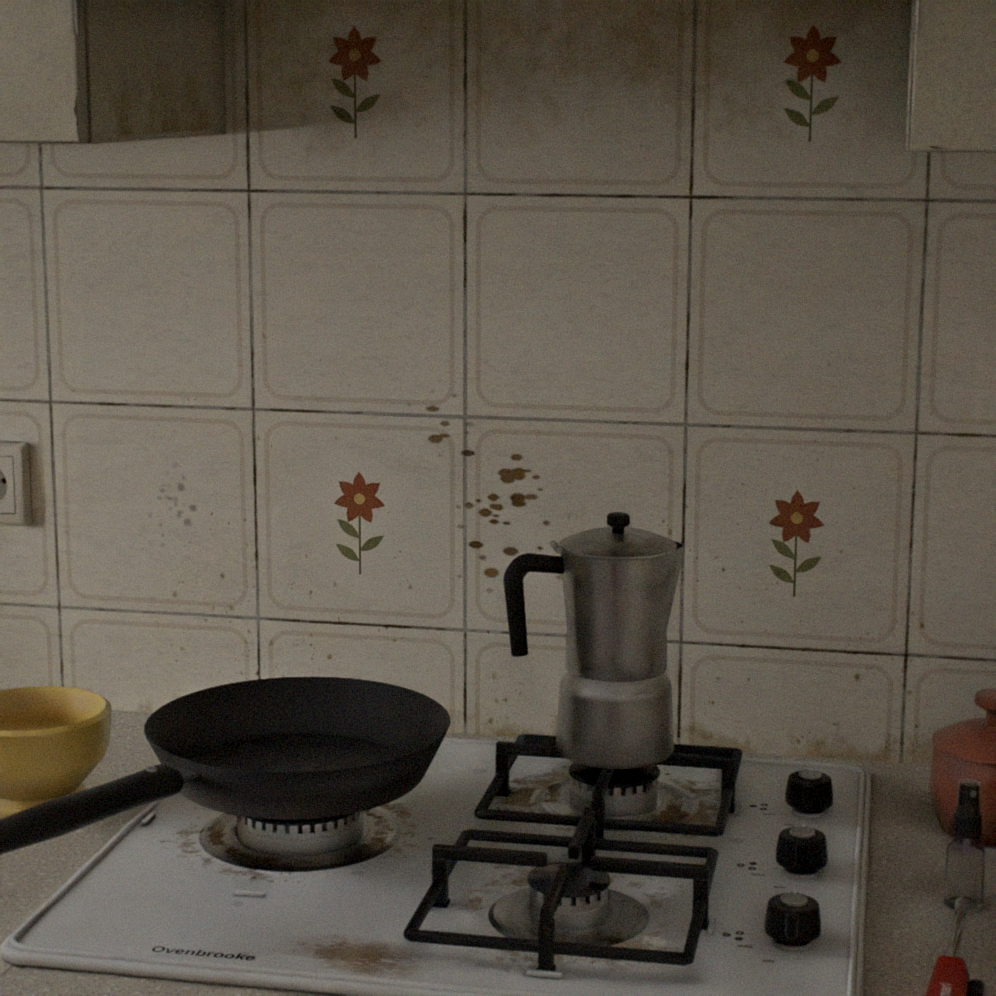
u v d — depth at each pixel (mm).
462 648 1848
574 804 1643
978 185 1677
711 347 1748
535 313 1772
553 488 1801
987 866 1550
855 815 1629
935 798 1604
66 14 1462
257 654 1889
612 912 1437
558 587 1818
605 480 1790
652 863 1408
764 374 1743
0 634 1937
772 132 1701
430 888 1423
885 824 1637
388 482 1830
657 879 1497
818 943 1386
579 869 1434
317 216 1794
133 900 1455
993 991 1336
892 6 1662
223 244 1816
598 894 1410
